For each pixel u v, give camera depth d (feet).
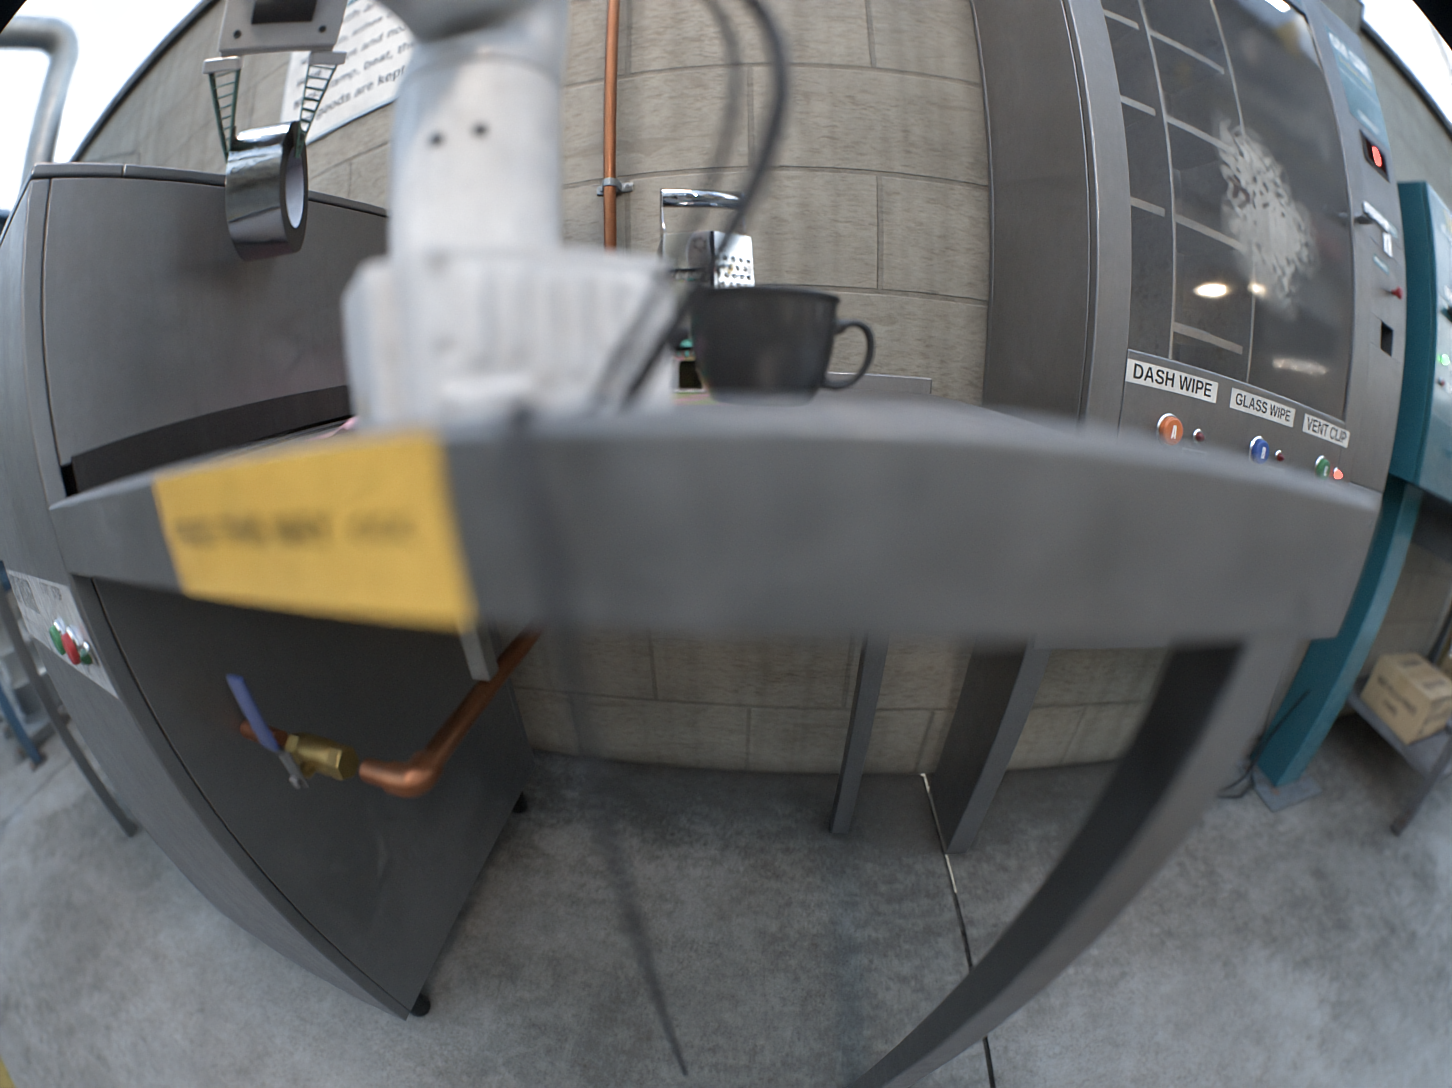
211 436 0.949
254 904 1.134
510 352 0.472
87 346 0.488
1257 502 0.269
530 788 3.468
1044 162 1.370
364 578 0.386
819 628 0.359
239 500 0.369
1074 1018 1.611
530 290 0.467
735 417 0.305
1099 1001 1.649
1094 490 0.292
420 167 0.444
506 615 0.384
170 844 1.233
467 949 2.204
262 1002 1.460
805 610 0.354
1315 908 1.413
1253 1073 0.758
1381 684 2.024
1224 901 1.876
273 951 1.797
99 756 1.077
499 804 2.735
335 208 1.206
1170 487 0.281
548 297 0.481
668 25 1.692
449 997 1.899
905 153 1.925
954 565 0.328
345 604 0.401
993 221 1.959
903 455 0.301
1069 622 0.335
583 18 1.672
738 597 0.355
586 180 2.142
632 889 2.721
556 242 0.609
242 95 1.660
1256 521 0.275
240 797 1.028
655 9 1.641
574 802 3.371
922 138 1.871
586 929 2.437
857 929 2.420
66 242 0.317
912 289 2.239
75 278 0.386
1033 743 3.351
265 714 1.186
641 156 2.069
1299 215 0.864
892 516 0.319
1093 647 1.842
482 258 0.415
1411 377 1.001
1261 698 0.350
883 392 1.870
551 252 0.466
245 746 1.085
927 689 3.224
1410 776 1.714
